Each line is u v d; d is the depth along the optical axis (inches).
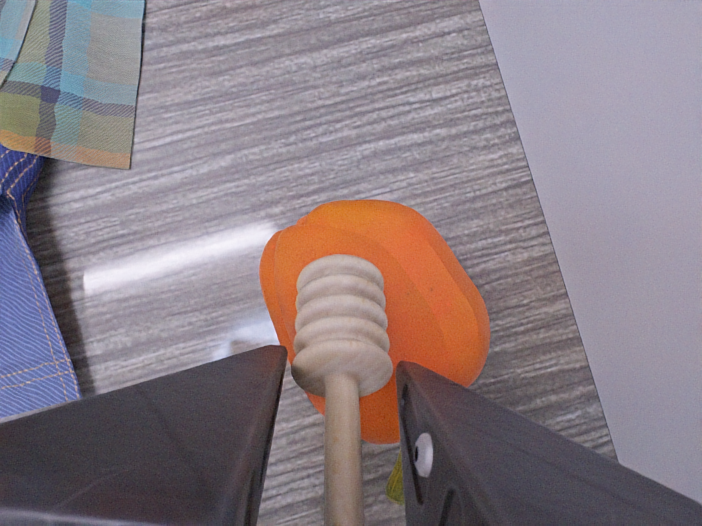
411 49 8.59
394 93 8.53
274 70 8.45
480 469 2.03
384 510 8.04
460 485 2.03
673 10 4.76
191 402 2.34
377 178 8.41
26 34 7.69
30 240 8.05
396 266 5.58
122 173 8.20
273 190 8.31
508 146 8.56
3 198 7.96
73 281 8.04
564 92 6.90
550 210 8.21
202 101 8.35
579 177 7.11
